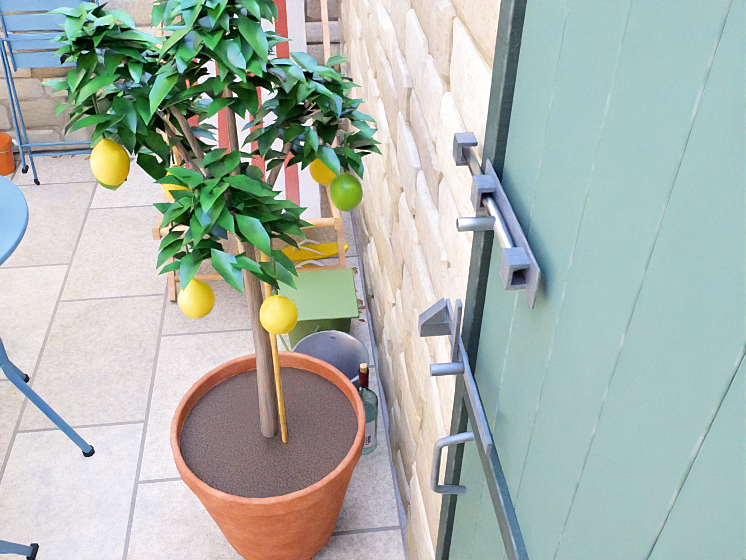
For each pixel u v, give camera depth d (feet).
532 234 2.230
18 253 8.801
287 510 4.770
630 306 1.588
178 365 7.409
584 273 1.836
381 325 6.824
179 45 2.942
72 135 10.529
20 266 8.616
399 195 5.042
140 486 6.306
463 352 2.990
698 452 1.359
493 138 2.452
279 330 3.537
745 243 1.160
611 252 1.667
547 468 2.237
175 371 7.345
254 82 3.188
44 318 7.924
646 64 1.444
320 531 5.412
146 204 9.636
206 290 3.624
